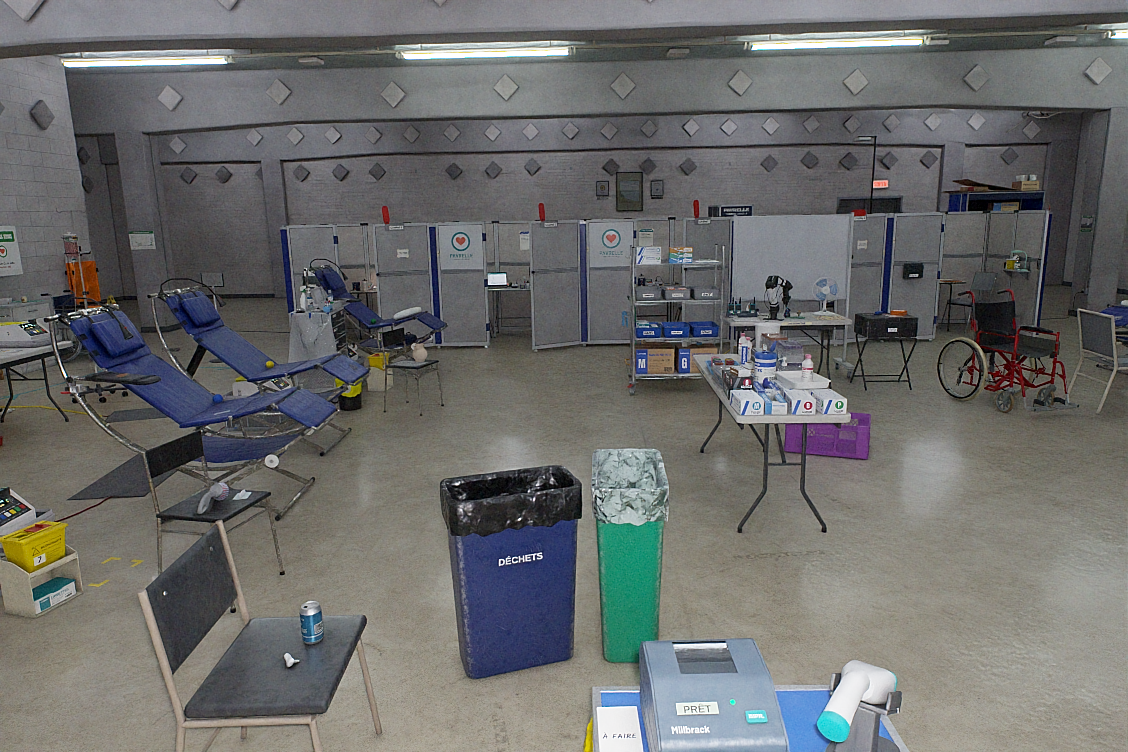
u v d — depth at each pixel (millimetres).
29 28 6624
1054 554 3976
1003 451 5669
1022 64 11526
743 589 3663
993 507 4612
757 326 5353
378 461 5716
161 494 5113
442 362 9620
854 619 3377
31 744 2676
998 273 11285
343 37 6610
